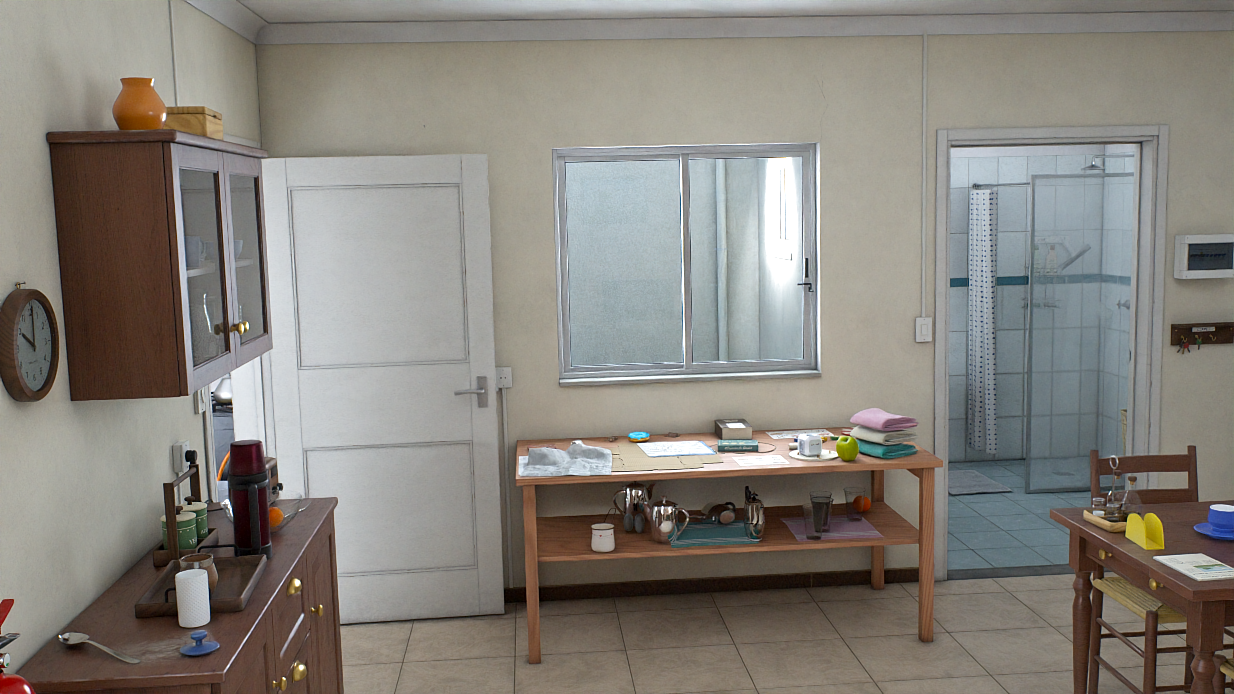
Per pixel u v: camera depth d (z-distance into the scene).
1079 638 3.892
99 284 2.818
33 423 2.631
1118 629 4.845
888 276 5.325
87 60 3.036
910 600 5.258
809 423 5.377
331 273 4.947
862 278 5.316
